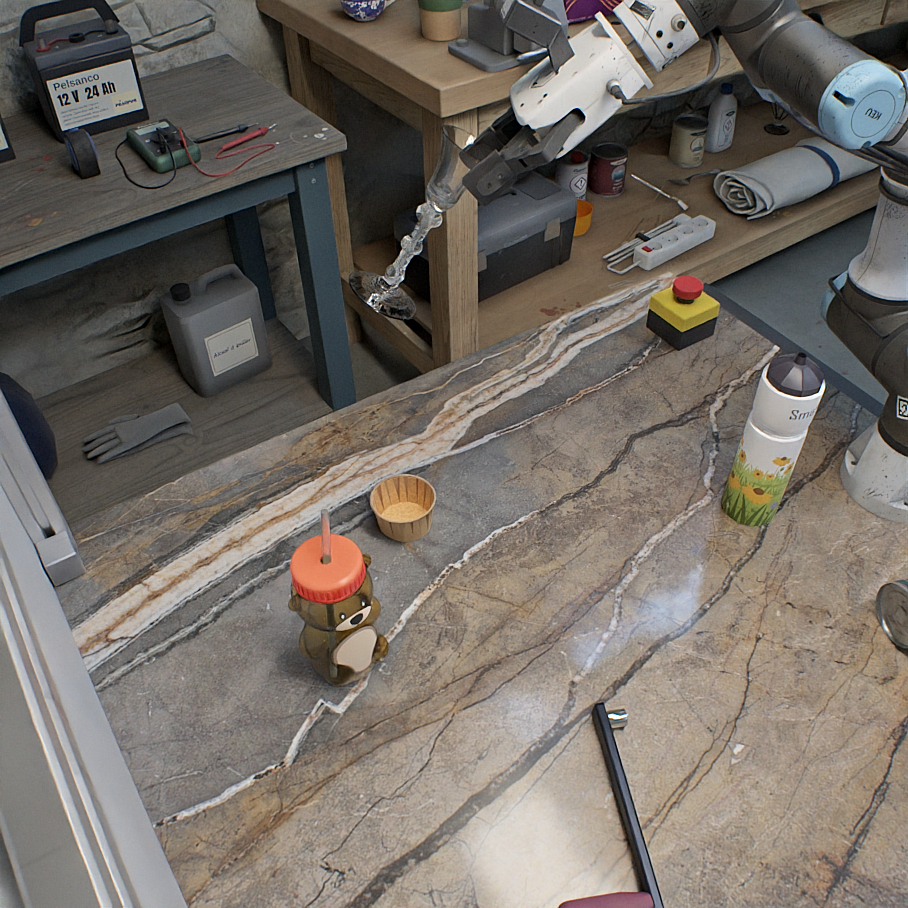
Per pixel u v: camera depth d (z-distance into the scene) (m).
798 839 0.757
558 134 0.711
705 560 0.970
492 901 0.729
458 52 1.456
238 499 1.047
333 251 1.713
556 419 1.129
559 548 0.986
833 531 0.993
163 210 1.428
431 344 2.385
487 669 0.883
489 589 0.950
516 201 2.062
